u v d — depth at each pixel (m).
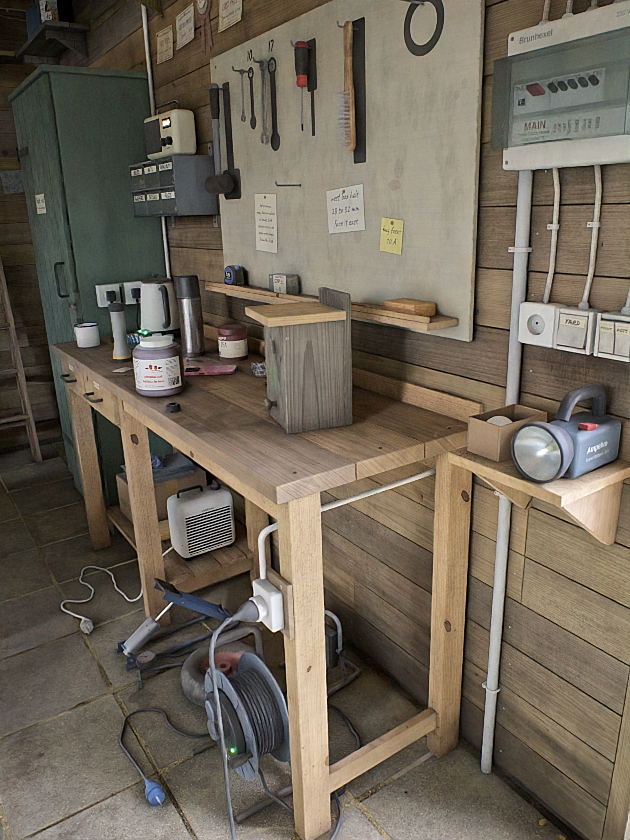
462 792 1.512
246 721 1.424
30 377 3.837
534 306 1.157
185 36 2.132
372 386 1.645
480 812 1.459
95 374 1.973
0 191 3.512
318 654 1.273
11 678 1.945
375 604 1.867
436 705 1.571
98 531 2.671
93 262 2.483
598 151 0.975
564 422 1.074
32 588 2.424
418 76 1.296
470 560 1.493
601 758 1.281
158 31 2.313
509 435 1.119
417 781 1.548
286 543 1.177
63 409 3.088
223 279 2.270
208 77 2.072
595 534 1.112
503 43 1.144
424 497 1.585
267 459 1.225
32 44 3.093
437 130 1.284
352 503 1.863
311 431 1.372
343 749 1.649
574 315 1.087
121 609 2.275
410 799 1.500
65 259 2.486
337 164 1.571
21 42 3.393
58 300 2.724
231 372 1.874
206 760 1.630
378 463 1.226
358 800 1.502
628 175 1.006
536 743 1.427
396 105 1.364
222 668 1.870
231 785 1.555
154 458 2.559
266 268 1.956
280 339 1.315
